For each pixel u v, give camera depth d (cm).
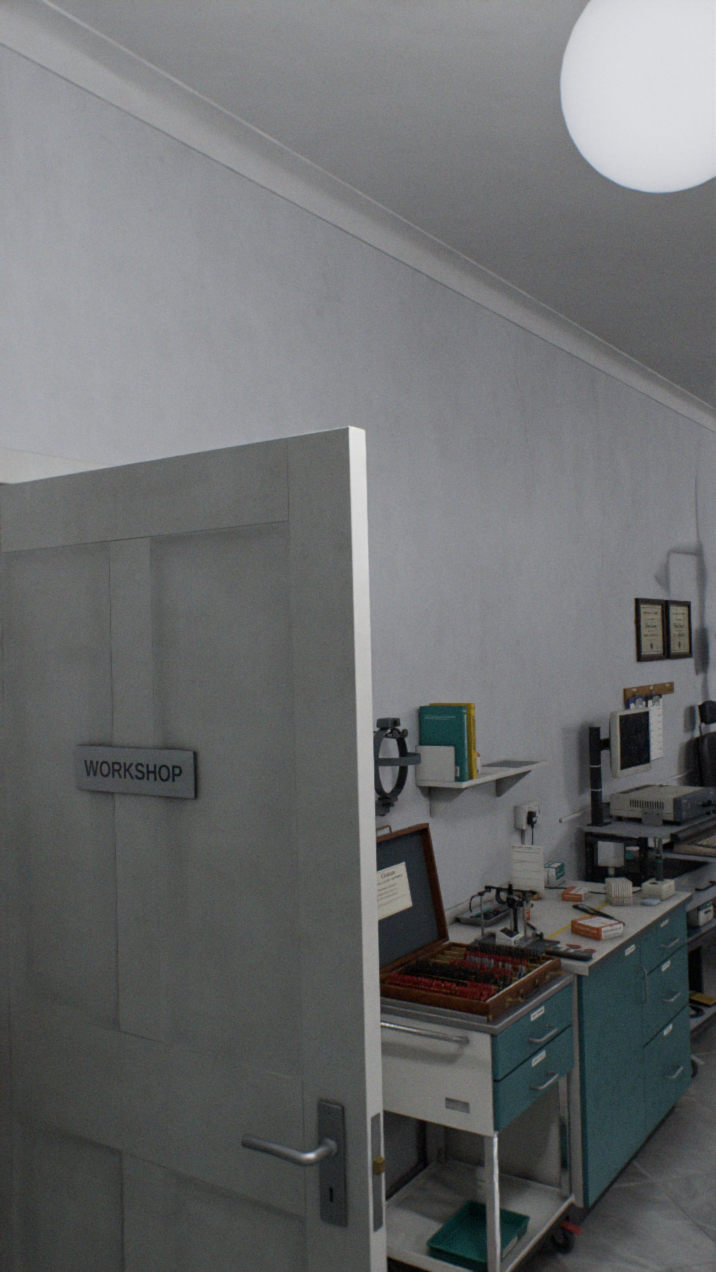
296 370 299.1
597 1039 319.5
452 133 279.2
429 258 359.9
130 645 179.5
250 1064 164.3
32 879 194.8
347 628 153.6
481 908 339.0
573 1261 301.9
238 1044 167.1
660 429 567.4
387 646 334.3
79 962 187.4
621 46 131.0
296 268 300.7
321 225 311.6
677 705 576.6
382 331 337.8
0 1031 199.4
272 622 163.0
